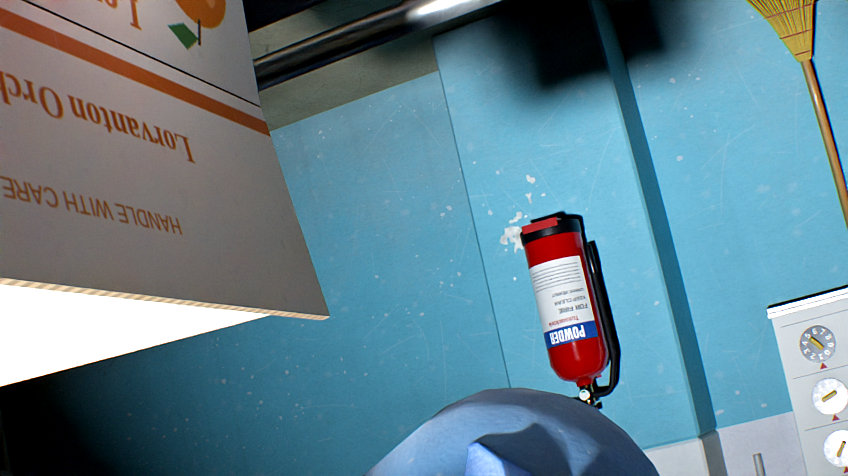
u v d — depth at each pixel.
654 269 2.663
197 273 0.370
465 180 2.899
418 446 0.064
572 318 2.570
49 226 0.300
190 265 0.367
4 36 0.315
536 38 2.850
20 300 0.526
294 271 0.445
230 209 0.413
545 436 0.061
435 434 0.063
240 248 0.408
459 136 2.918
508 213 2.840
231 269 0.394
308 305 0.444
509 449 0.060
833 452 2.663
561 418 0.063
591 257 2.616
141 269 0.337
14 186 0.292
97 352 0.511
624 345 2.677
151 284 0.339
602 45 2.777
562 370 2.580
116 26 0.383
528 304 2.794
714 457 2.682
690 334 2.799
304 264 0.457
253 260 0.414
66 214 0.311
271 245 0.434
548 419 0.063
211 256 0.384
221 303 0.377
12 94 0.308
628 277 2.689
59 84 0.334
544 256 2.611
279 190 0.464
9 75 0.310
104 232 0.326
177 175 0.384
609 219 2.723
